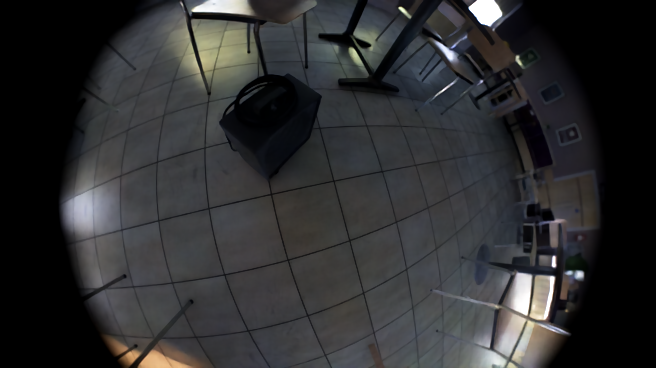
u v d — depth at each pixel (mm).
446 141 1111
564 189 1646
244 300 489
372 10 1499
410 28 463
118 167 349
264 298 518
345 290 630
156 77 468
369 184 770
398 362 615
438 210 909
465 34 1975
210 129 569
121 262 290
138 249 350
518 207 1853
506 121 2810
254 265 538
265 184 615
